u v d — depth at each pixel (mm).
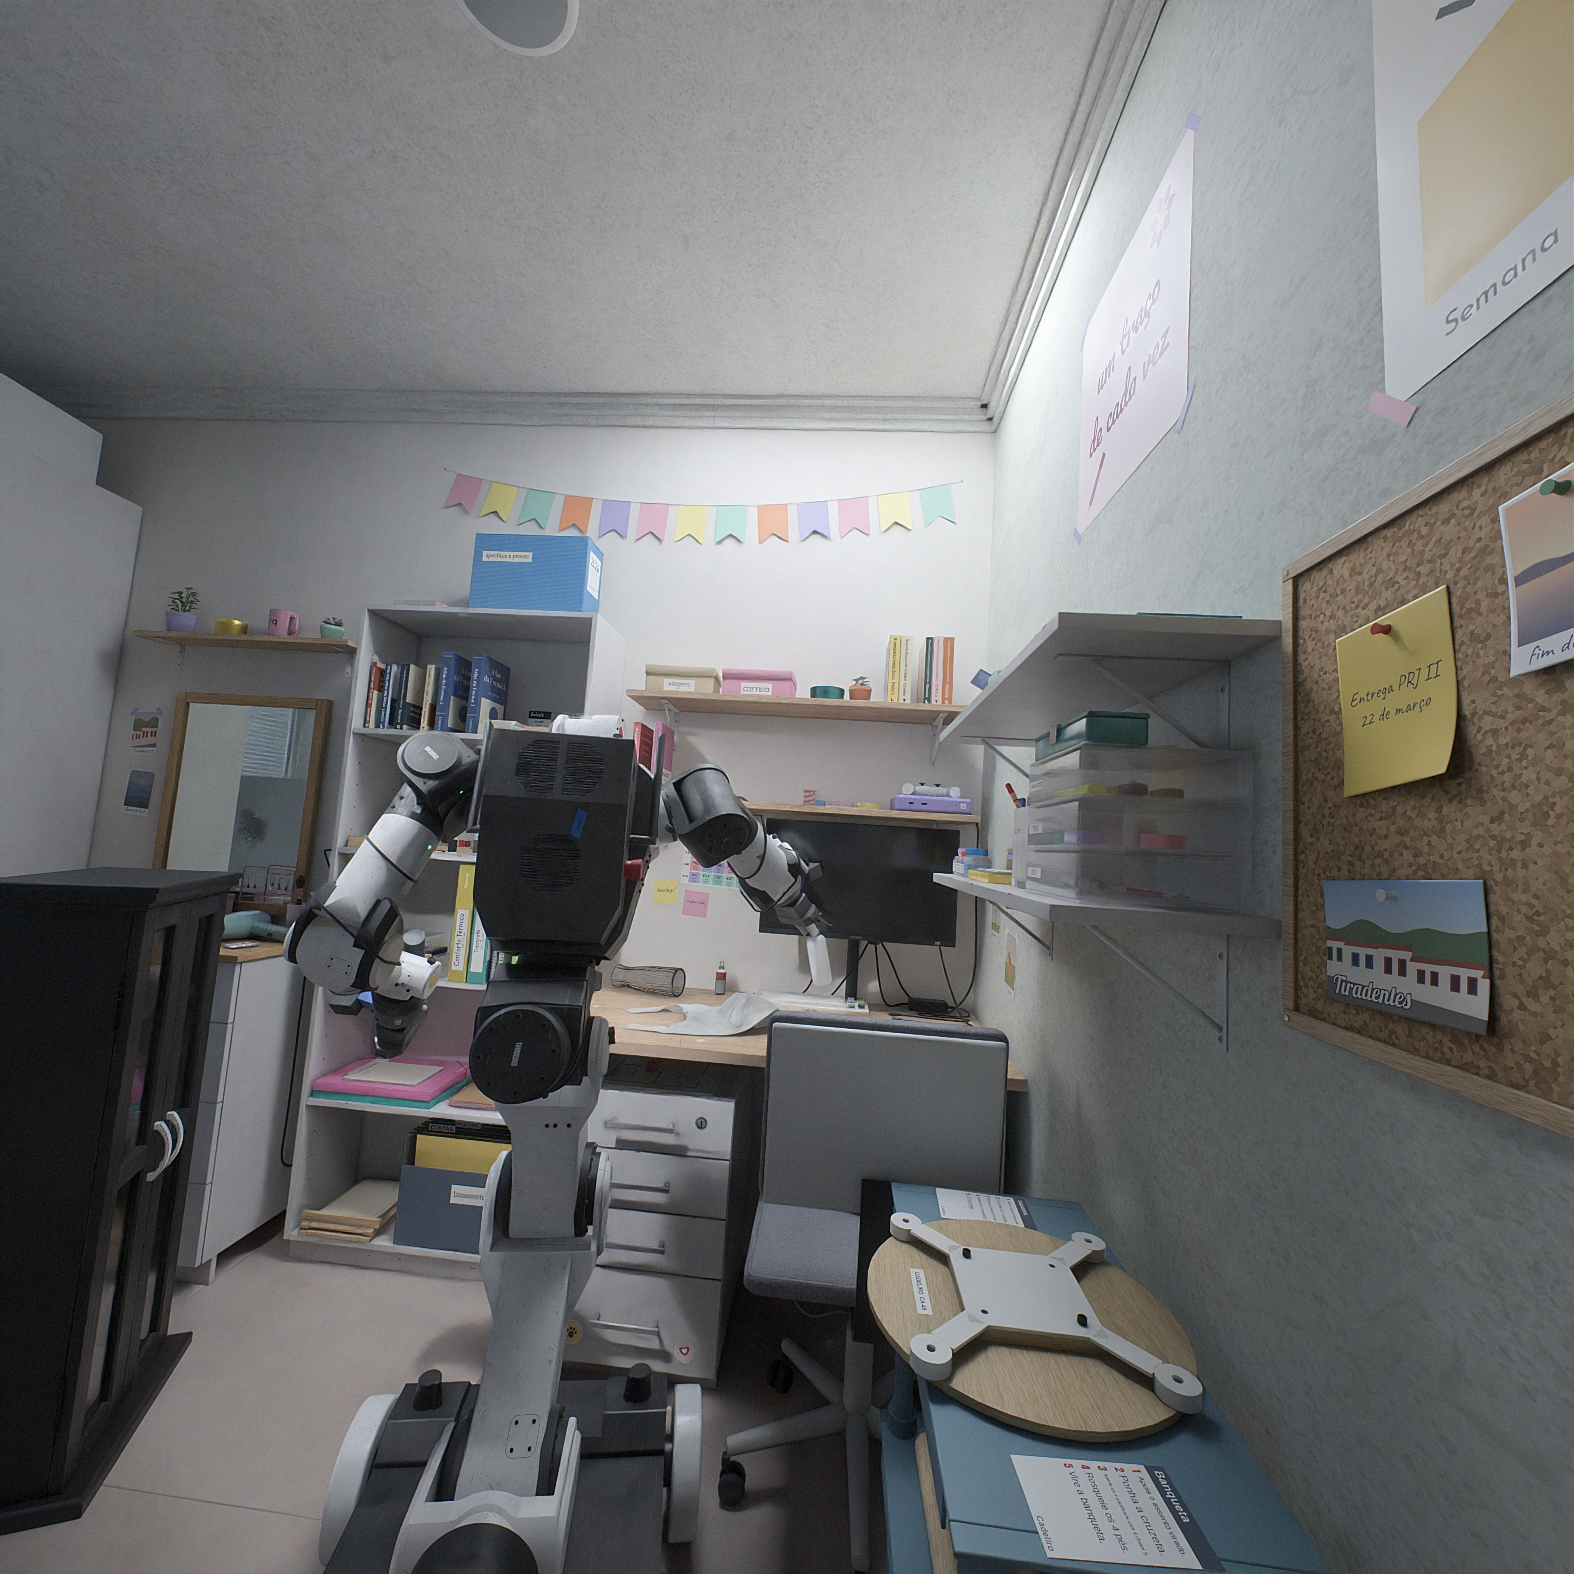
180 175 1559
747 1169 1904
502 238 1670
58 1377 1166
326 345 2094
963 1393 639
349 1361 1516
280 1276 1777
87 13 1249
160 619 2351
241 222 1673
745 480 2235
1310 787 629
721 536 2212
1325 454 647
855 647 2154
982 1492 554
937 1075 1115
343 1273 1805
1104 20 1159
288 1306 1671
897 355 1976
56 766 2172
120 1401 1330
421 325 1982
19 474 2031
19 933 1183
